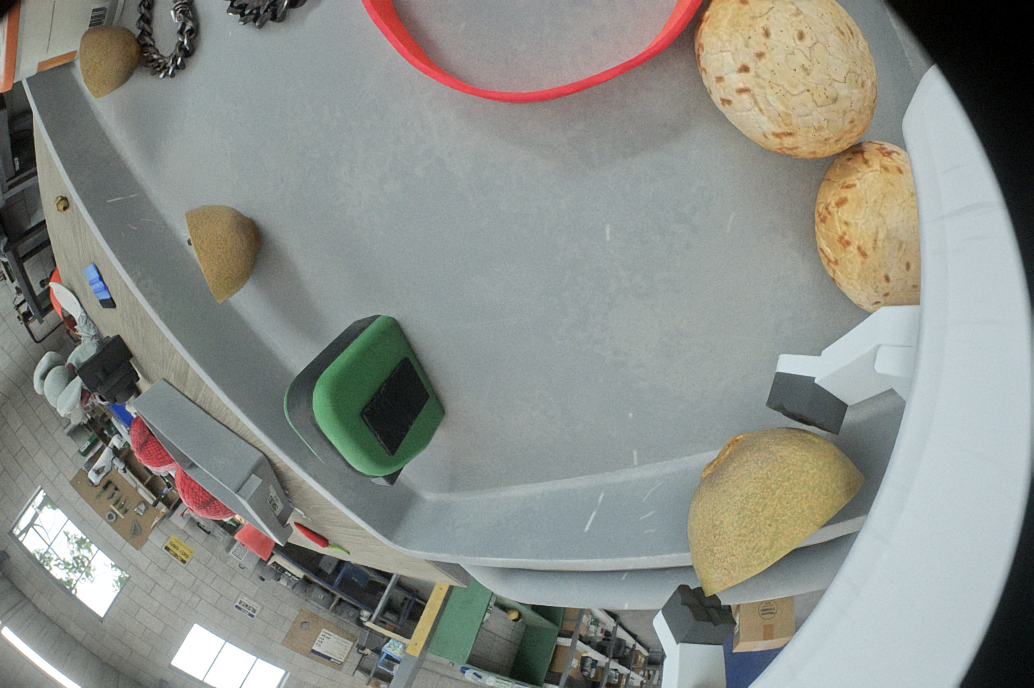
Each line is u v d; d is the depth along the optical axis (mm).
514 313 144
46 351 2071
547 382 163
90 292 345
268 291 195
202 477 508
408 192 123
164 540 2930
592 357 143
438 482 274
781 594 121
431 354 180
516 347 156
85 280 325
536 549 188
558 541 182
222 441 359
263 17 69
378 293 165
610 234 105
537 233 116
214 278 138
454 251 135
